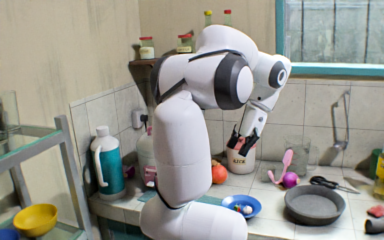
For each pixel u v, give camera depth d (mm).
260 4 1239
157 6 1422
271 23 1247
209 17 1343
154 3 1423
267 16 1244
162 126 503
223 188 1217
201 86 519
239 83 500
